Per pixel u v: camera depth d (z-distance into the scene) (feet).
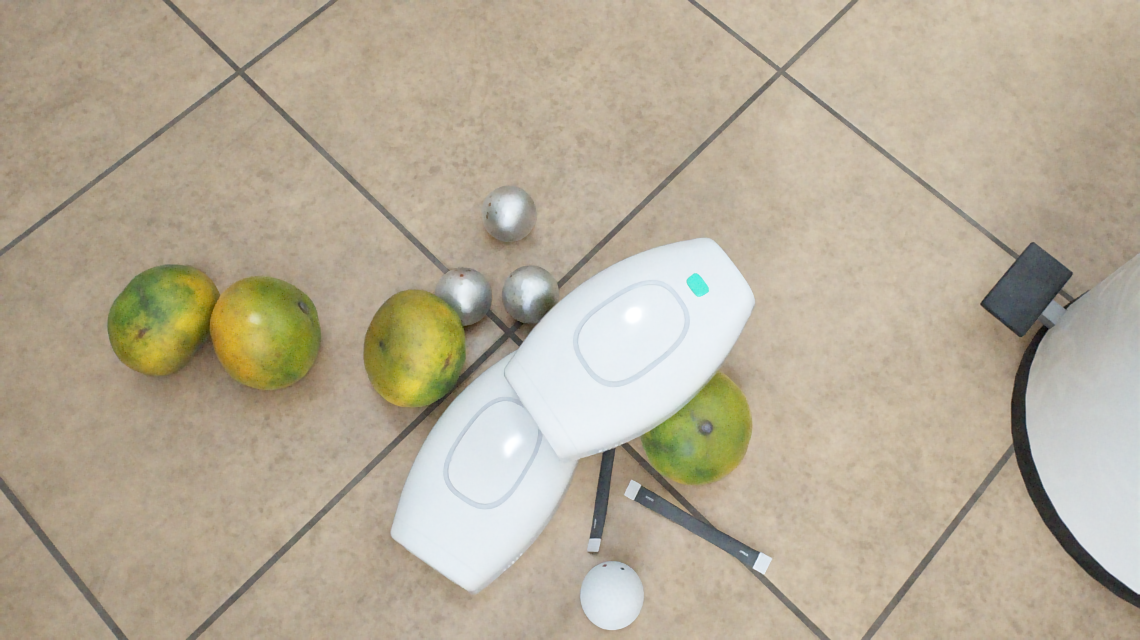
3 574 2.063
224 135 2.494
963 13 2.711
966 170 2.514
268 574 2.078
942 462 2.213
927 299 2.370
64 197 2.412
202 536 2.104
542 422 1.854
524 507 1.974
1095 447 1.913
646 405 1.861
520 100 2.560
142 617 2.037
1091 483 1.956
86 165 2.449
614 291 1.903
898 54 2.651
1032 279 2.268
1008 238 2.441
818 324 2.336
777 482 2.185
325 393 2.236
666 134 2.532
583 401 1.849
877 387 2.279
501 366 2.094
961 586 2.108
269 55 2.593
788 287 2.372
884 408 2.259
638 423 1.880
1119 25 2.710
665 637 2.050
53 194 2.415
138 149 2.471
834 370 2.292
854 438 2.229
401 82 2.571
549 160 2.492
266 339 2.034
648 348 1.861
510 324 2.314
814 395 2.267
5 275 2.327
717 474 2.054
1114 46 2.682
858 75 2.620
